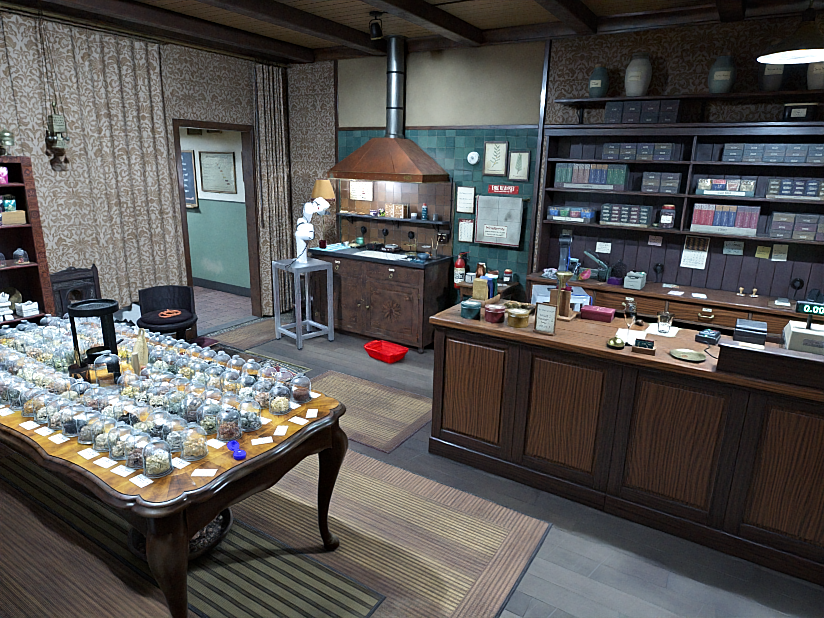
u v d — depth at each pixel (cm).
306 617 218.5
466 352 317.0
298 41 532.6
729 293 408.6
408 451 347.0
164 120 483.6
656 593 236.3
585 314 322.9
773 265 397.0
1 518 273.5
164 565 169.5
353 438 360.4
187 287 494.3
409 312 517.7
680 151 412.9
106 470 183.5
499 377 308.8
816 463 234.6
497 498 300.5
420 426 378.9
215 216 718.6
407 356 515.3
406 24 455.9
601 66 415.9
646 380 266.2
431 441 343.1
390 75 508.8
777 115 378.6
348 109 569.0
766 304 378.0
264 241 604.4
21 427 210.8
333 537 256.1
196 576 238.4
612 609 227.2
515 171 486.2
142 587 232.1
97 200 445.3
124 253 472.4
